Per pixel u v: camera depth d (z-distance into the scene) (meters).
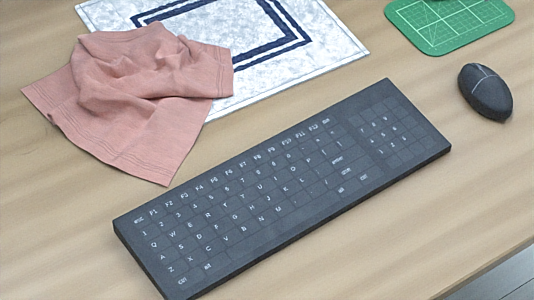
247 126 1.267
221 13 1.393
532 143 1.279
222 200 1.164
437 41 1.385
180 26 1.371
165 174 1.205
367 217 1.187
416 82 1.336
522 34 1.410
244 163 1.198
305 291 1.116
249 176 1.188
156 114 1.240
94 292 1.098
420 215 1.194
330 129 1.243
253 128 1.266
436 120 1.294
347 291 1.119
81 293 1.096
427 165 1.245
